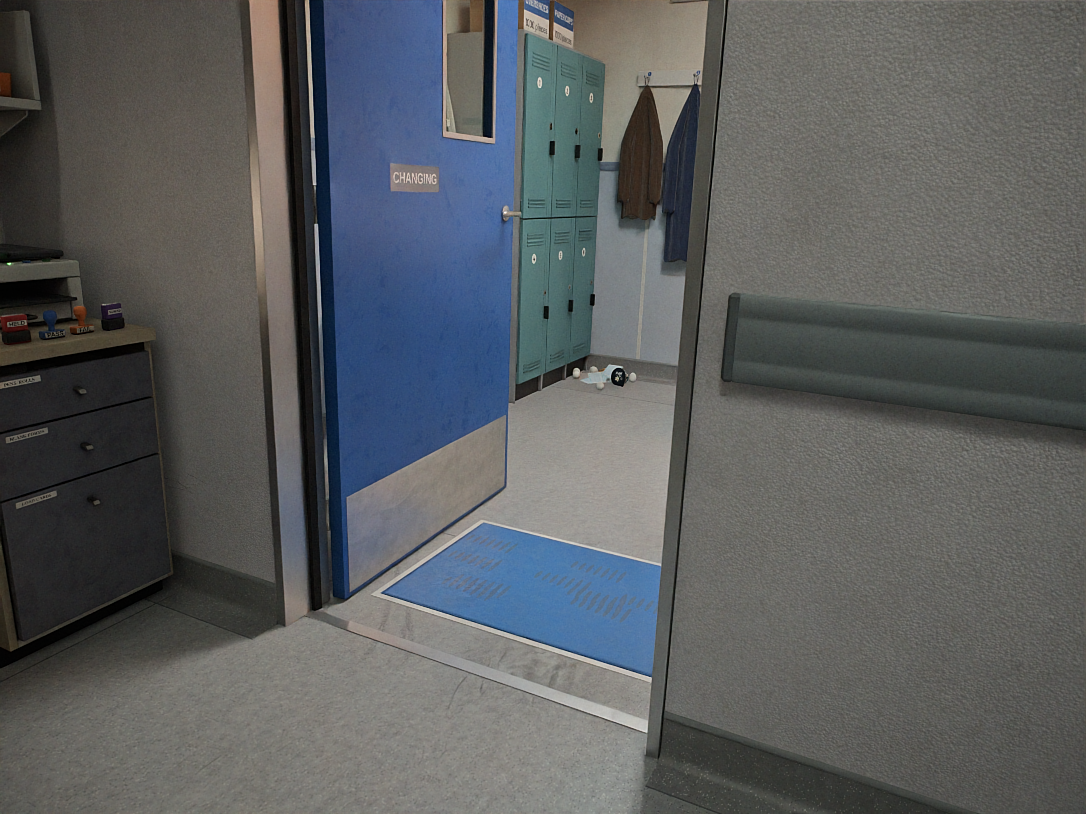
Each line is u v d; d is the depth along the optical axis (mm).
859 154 1193
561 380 4721
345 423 2038
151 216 1912
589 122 4437
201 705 1709
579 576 2330
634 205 4576
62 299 1934
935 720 1335
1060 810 1277
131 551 1993
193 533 2115
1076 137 1070
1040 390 1137
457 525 2659
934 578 1283
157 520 2049
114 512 1933
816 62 1191
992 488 1214
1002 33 1081
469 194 2438
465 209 2429
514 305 4045
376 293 2079
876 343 1222
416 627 2040
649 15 4366
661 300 4705
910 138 1158
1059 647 1223
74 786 1471
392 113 2031
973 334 1159
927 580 1289
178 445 2060
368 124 1950
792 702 1445
